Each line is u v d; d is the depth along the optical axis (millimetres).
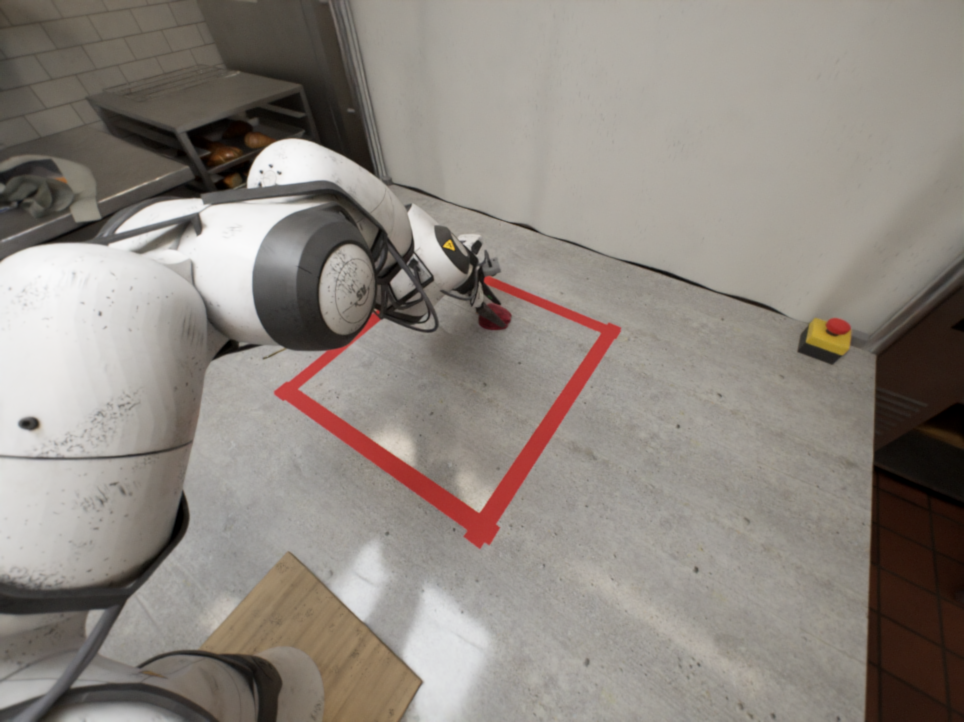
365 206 366
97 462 194
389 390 807
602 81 840
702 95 757
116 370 197
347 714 471
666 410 760
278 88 1459
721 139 790
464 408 774
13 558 178
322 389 813
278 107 1607
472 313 955
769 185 787
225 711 325
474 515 637
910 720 1003
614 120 876
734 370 820
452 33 950
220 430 754
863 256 767
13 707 193
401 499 657
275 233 250
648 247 1026
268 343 288
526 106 973
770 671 500
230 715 330
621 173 935
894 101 624
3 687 209
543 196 1100
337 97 1535
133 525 212
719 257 936
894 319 777
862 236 747
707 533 610
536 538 611
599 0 751
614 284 1015
